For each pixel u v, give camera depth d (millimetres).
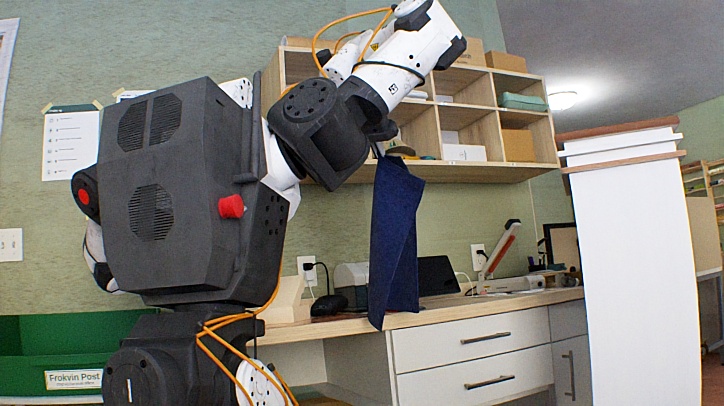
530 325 1581
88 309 1592
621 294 1068
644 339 1039
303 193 1979
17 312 1477
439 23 868
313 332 1279
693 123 4705
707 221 3543
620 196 1085
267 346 1805
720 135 4402
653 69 3708
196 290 735
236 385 733
